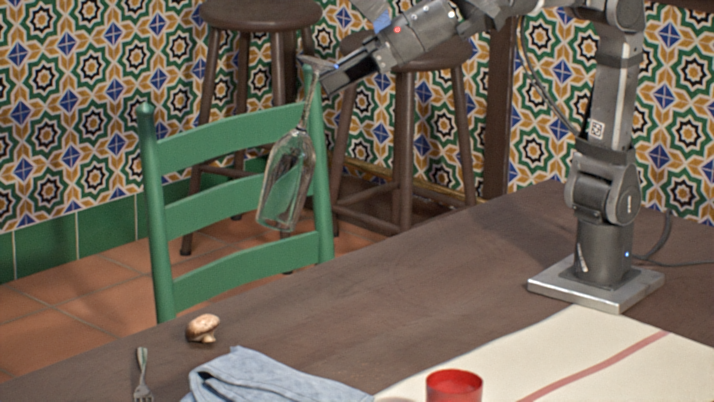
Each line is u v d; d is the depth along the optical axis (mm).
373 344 2269
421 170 4597
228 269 2825
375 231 4756
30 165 4333
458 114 4166
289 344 2264
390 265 2532
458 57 4018
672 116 4004
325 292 2431
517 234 2664
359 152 4742
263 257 2876
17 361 3936
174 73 4617
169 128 4653
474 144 4446
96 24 4377
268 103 4913
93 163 4485
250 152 4909
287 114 2861
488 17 2105
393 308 2383
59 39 4301
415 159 4603
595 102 2376
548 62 4216
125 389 2129
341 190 4810
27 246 4388
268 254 2882
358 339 2283
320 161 2908
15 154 4289
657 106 4026
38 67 4275
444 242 2625
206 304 4267
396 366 2207
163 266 2683
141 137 2633
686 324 2352
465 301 2411
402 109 4025
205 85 4435
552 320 2353
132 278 4415
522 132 4326
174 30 4578
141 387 2120
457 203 4279
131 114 4540
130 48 4481
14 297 4283
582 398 2130
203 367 2049
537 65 4242
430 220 4146
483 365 2213
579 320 2355
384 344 2270
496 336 2302
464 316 2362
